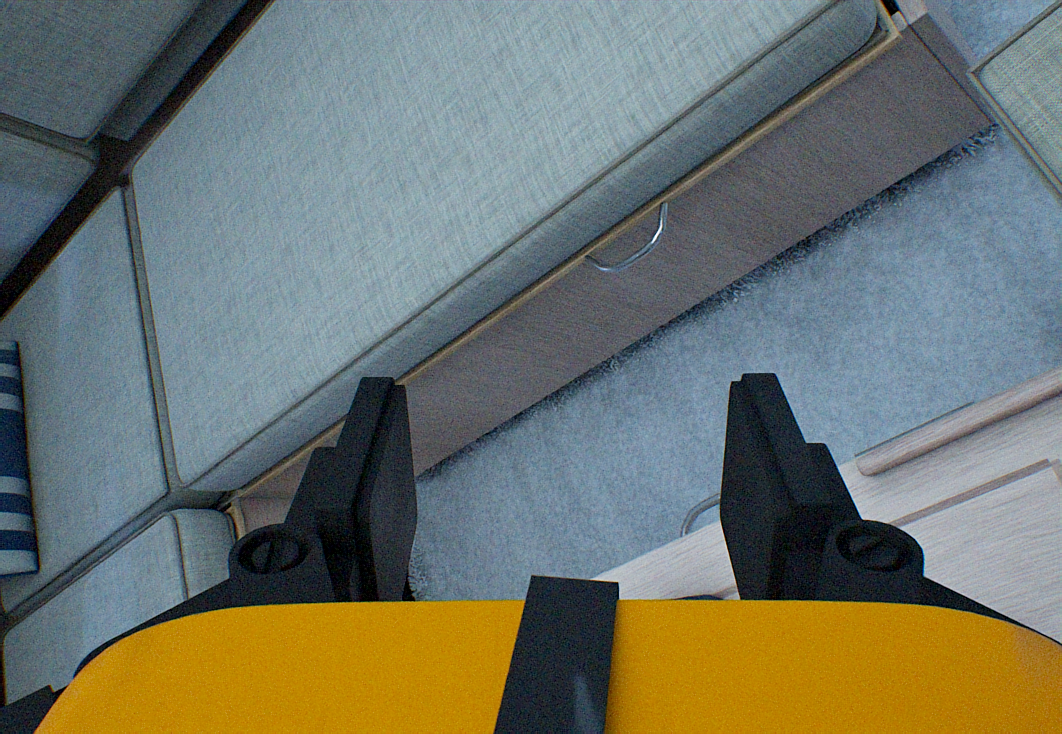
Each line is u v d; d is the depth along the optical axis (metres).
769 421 0.145
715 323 1.265
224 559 1.275
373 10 1.092
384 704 0.082
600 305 1.130
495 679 0.084
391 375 1.101
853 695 0.082
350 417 0.149
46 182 1.443
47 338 1.559
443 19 1.009
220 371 1.209
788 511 0.129
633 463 1.322
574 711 0.078
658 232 0.929
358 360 1.057
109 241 1.456
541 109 0.911
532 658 0.084
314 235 1.113
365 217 1.055
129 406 1.352
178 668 0.087
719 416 1.245
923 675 0.084
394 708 0.082
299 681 0.085
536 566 1.410
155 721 0.082
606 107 0.859
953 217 1.084
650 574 0.680
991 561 0.538
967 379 1.053
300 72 1.175
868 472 0.572
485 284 0.969
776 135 0.902
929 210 1.102
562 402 1.411
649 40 0.836
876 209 1.143
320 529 0.130
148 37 1.256
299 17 1.191
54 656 1.408
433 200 0.992
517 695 0.080
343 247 1.074
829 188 1.031
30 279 1.853
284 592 0.117
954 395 1.060
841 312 1.155
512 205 0.920
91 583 1.366
